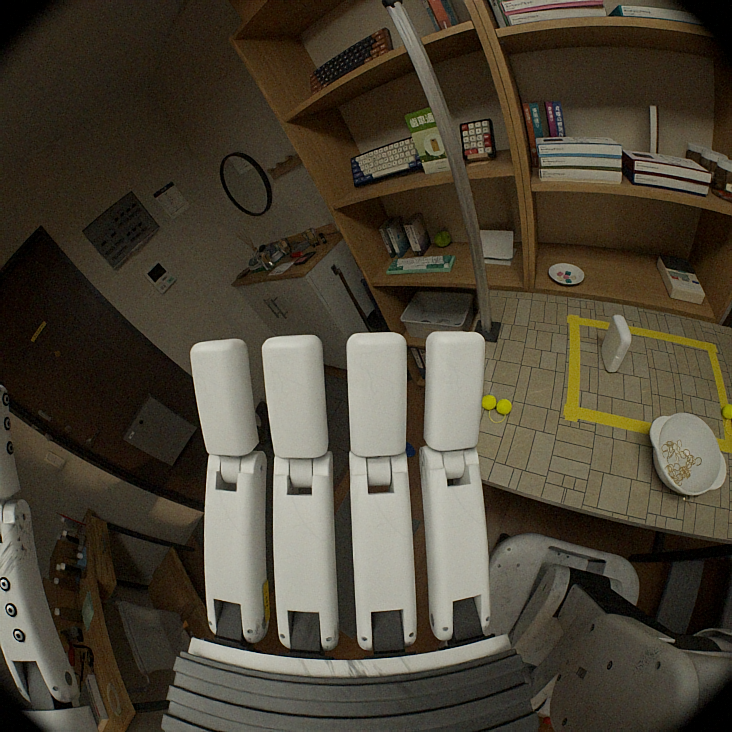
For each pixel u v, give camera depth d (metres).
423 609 0.796
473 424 0.059
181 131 0.946
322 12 0.323
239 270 1.572
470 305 1.023
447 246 0.935
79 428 0.931
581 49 0.189
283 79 0.470
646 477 0.245
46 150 0.412
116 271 0.965
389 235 0.950
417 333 1.168
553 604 0.335
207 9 0.300
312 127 0.607
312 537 0.052
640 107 0.210
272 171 1.014
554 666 0.276
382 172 0.665
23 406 0.645
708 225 0.247
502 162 0.457
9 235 0.423
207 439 0.057
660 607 0.270
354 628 0.818
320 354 0.058
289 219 1.289
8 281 0.500
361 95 0.583
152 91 0.695
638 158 0.236
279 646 0.831
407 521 0.055
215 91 0.684
